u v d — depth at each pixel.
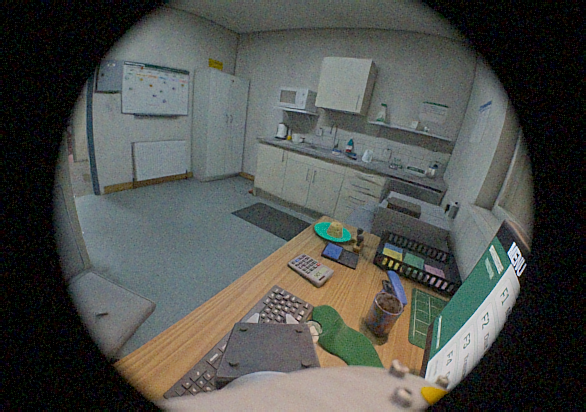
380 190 2.254
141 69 2.320
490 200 0.999
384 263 0.867
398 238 1.022
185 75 2.842
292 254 0.832
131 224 2.022
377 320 0.535
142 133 2.664
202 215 2.462
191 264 1.694
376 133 2.662
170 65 2.626
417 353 0.505
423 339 0.546
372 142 2.713
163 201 2.605
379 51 2.371
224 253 1.903
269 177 3.002
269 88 3.296
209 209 2.629
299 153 2.652
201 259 1.773
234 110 3.388
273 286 0.640
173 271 1.582
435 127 2.294
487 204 1.012
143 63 2.314
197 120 3.165
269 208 2.950
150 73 2.441
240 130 3.658
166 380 0.358
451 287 0.780
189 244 1.927
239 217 2.568
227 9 2.389
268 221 2.594
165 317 1.215
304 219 2.829
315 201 2.709
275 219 2.675
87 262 1.366
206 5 2.272
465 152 1.611
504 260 0.270
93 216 1.995
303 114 3.116
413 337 0.550
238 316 0.539
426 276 0.829
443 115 2.215
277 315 0.542
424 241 1.026
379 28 2.280
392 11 1.806
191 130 3.296
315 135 3.099
